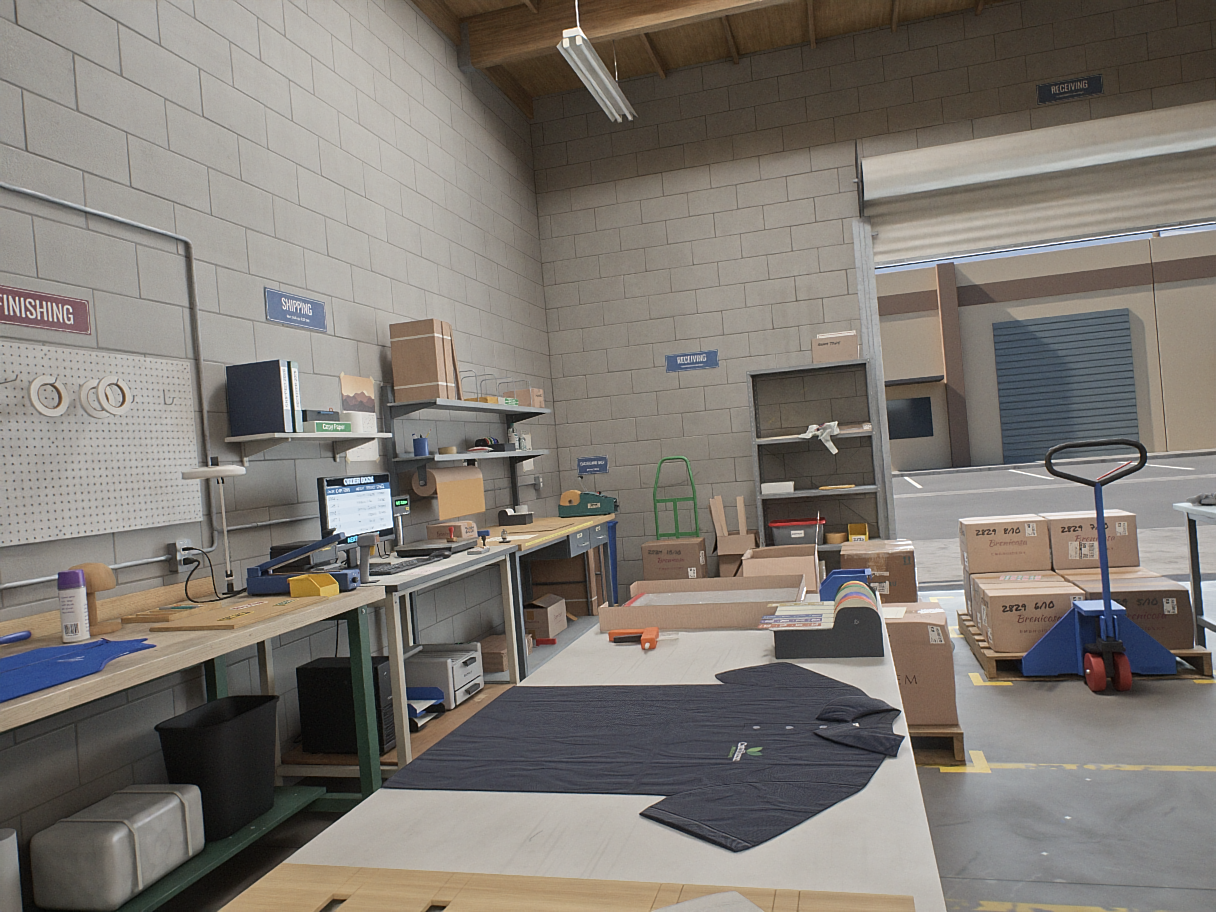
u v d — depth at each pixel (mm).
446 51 5845
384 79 4975
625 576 7277
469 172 6058
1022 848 2616
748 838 929
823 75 6761
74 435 2749
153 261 3166
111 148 3020
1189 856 2487
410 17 5363
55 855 2328
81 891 2311
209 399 3386
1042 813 2837
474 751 1287
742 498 6624
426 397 4607
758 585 2409
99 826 2373
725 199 6984
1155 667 4130
